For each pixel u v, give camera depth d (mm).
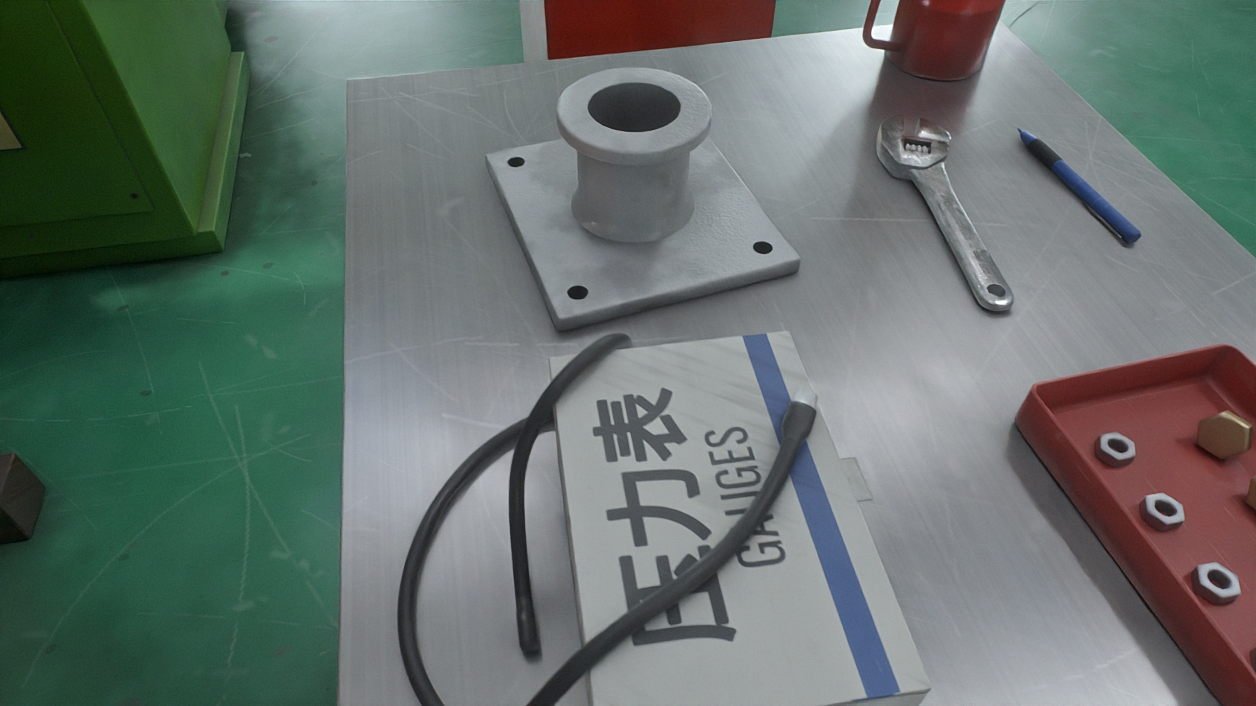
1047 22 2540
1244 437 453
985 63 759
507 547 432
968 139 679
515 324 538
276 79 2305
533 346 526
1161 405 492
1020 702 382
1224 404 493
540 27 1434
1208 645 380
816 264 578
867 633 319
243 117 2168
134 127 1573
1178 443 474
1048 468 463
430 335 532
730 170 630
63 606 1289
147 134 1591
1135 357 522
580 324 533
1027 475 464
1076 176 630
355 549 431
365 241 592
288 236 1868
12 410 1539
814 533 347
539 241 575
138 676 1218
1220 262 581
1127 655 397
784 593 329
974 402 498
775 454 373
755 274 557
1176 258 584
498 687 385
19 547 1355
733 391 398
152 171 1642
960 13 693
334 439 1498
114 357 1626
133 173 1631
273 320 1694
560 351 523
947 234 589
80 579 1318
